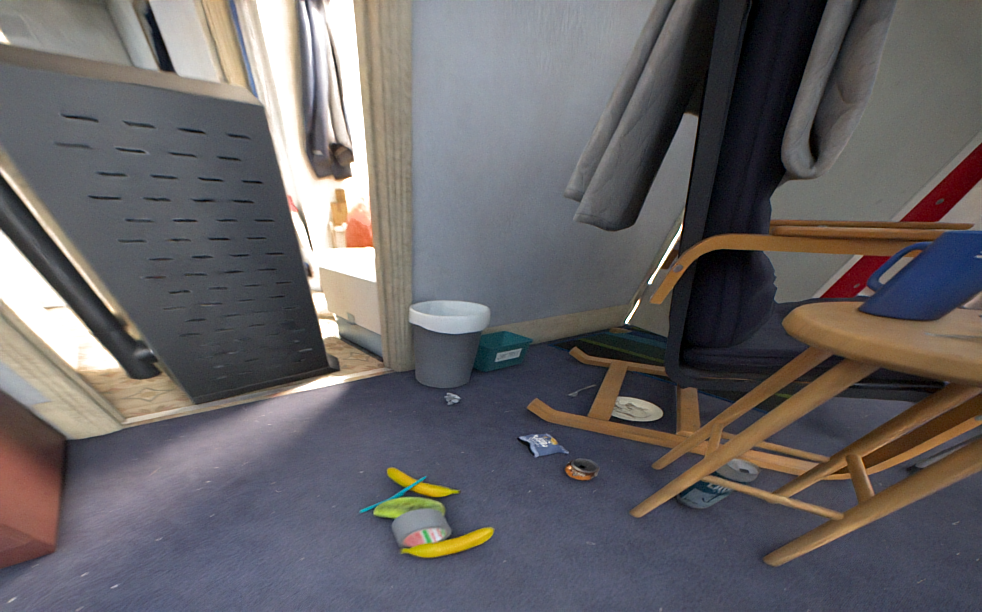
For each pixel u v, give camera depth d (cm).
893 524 66.4
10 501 54.5
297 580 54.8
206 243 76.5
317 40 144.2
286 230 83.8
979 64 75.1
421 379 114.3
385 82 65.0
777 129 46.3
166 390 109.7
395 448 85.1
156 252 72.6
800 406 41.4
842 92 41.2
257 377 107.2
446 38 64.9
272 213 79.7
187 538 61.3
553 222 109.2
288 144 173.2
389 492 71.9
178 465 78.4
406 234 87.8
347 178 191.4
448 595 53.0
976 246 32.8
